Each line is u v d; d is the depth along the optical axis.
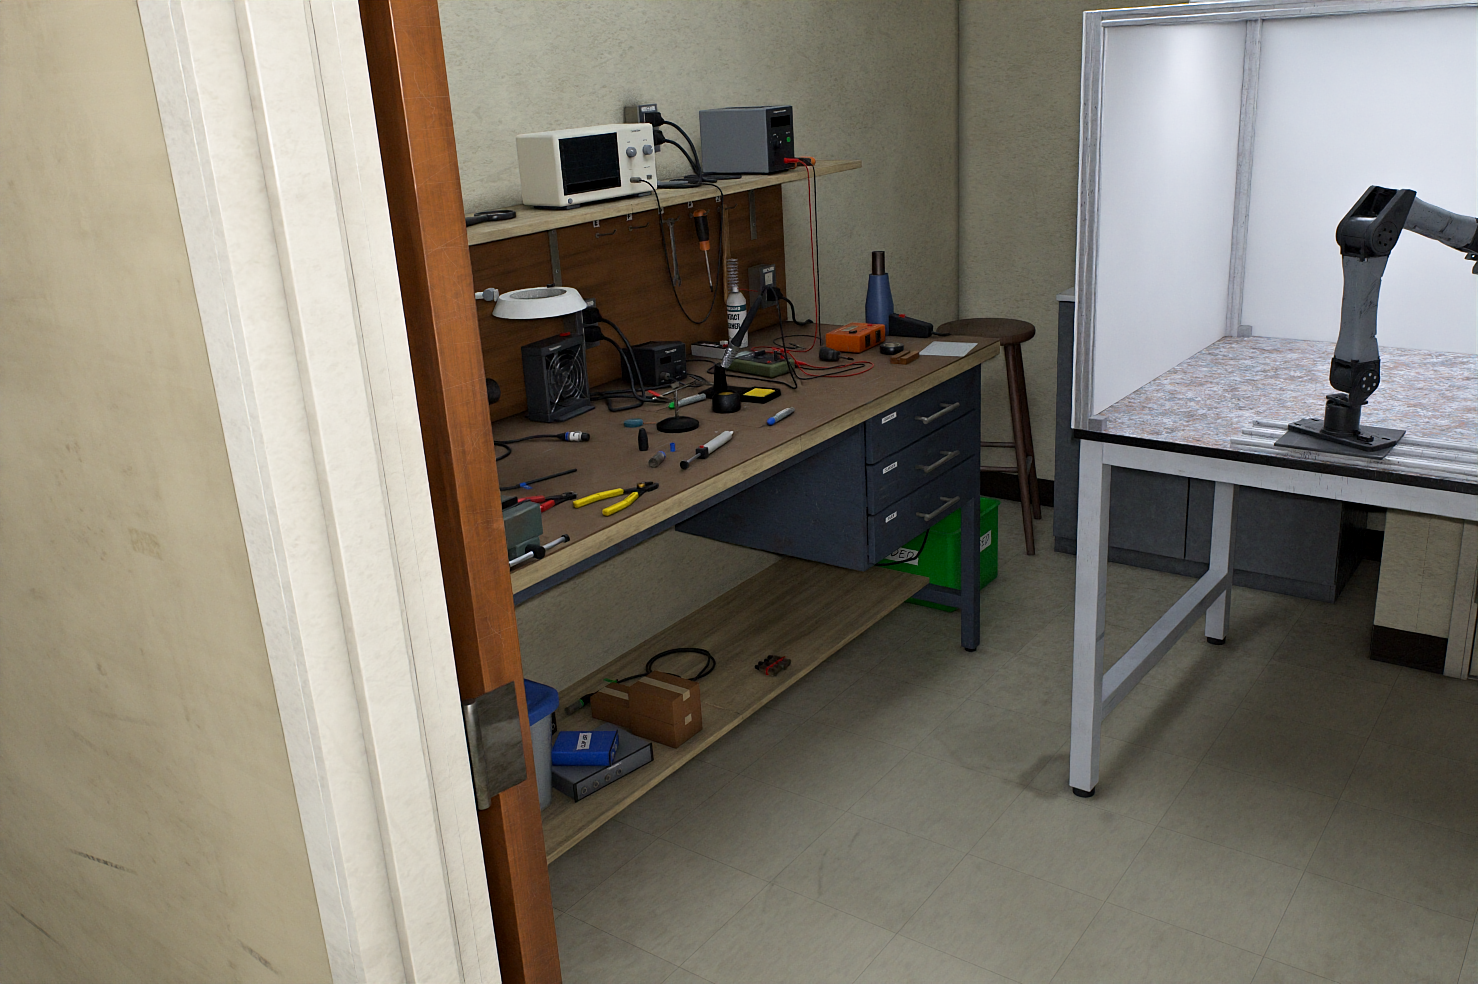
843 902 2.565
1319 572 3.720
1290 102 3.068
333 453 0.966
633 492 2.266
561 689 3.172
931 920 2.496
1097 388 2.669
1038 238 4.377
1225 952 2.363
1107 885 2.568
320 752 1.023
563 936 2.514
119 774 1.312
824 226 3.829
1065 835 2.736
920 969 2.366
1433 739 3.014
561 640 3.144
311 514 0.977
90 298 1.050
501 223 2.478
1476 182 2.877
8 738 1.476
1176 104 2.770
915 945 2.430
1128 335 2.761
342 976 1.119
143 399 1.048
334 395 0.959
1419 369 2.881
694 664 3.196
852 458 2.906
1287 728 3.099
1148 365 2.888
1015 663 3.502
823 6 3.653
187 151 0.882
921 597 3.622
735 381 3.044
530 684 2.607
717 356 3.283
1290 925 2.423
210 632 1.099
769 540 3.130
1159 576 4.003
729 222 3.402
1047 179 4.295
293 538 0.967
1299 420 2.566
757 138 3.108
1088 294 2.497
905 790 2.937
